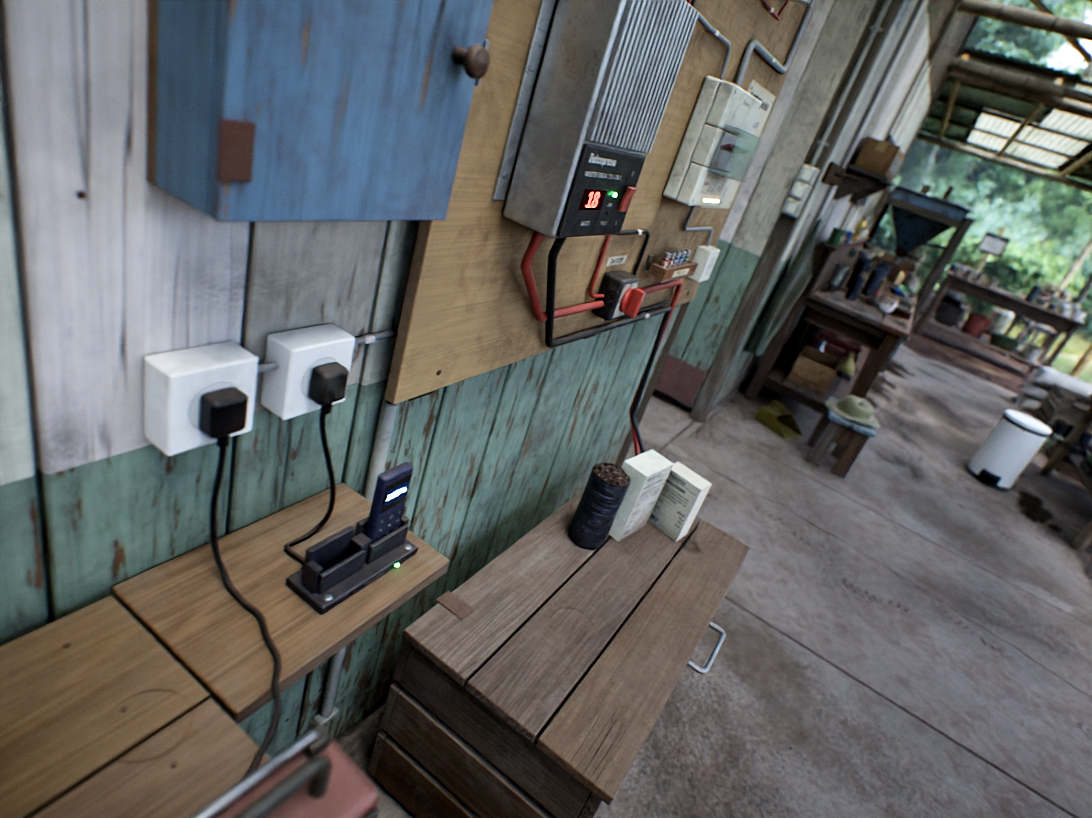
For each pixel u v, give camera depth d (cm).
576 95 71.0
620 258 121.0
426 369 83.2
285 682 59.7
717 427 338.0
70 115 41.6
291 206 48.6
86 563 58.8
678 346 331.8
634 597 130.9
